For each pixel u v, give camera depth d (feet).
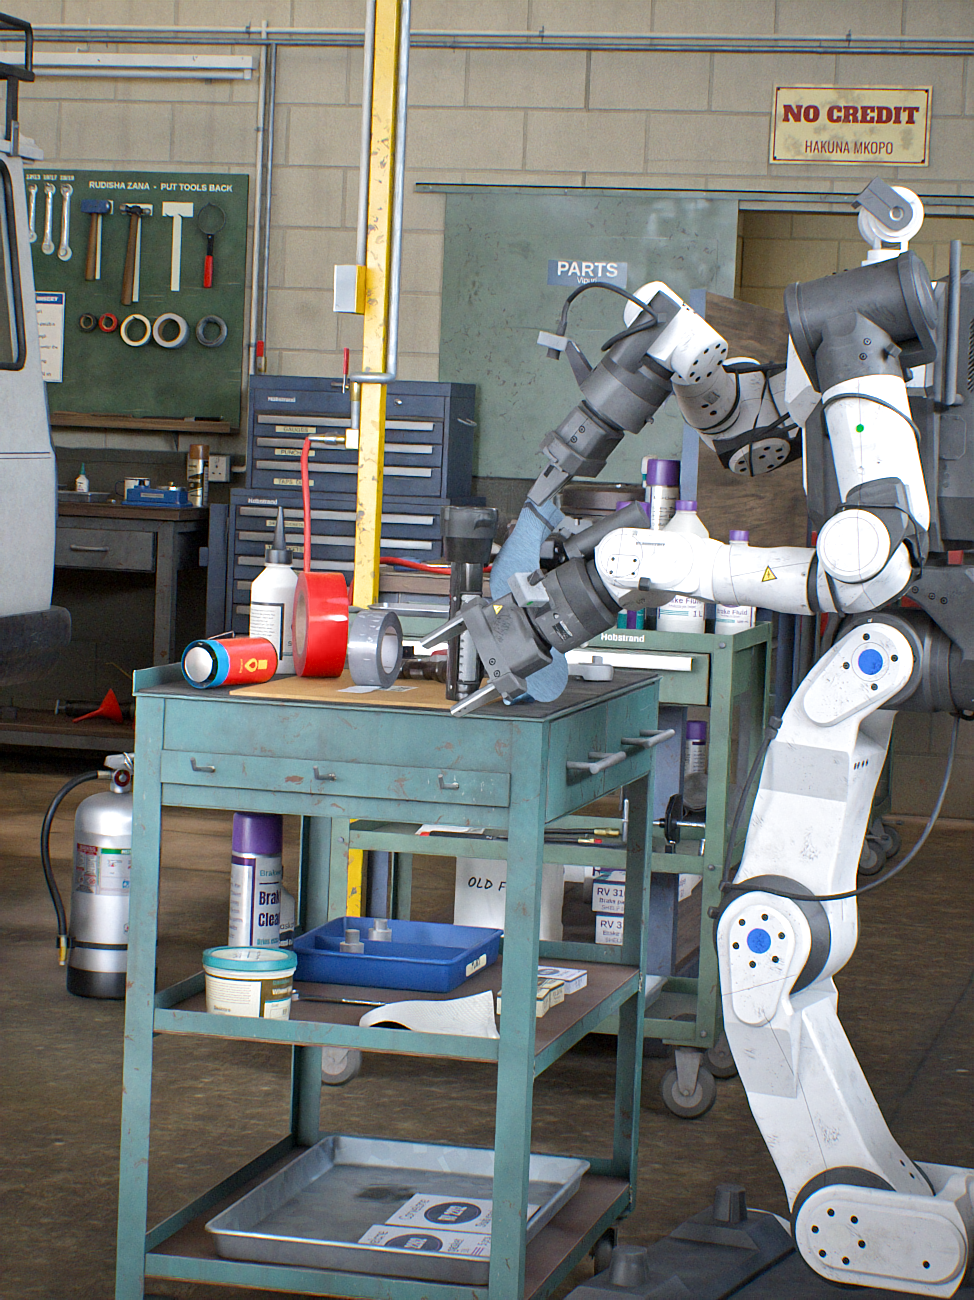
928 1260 12.026
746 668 19.329
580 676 13.996
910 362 11.534
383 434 20.209
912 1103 19.125
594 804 33.446
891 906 27.091
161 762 12.662
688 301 33.743
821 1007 12.536
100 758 35.706
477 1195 14.300
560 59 33.994
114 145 35.228
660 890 20.117
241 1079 18.994
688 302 33.744
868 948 24.823
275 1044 20.083
